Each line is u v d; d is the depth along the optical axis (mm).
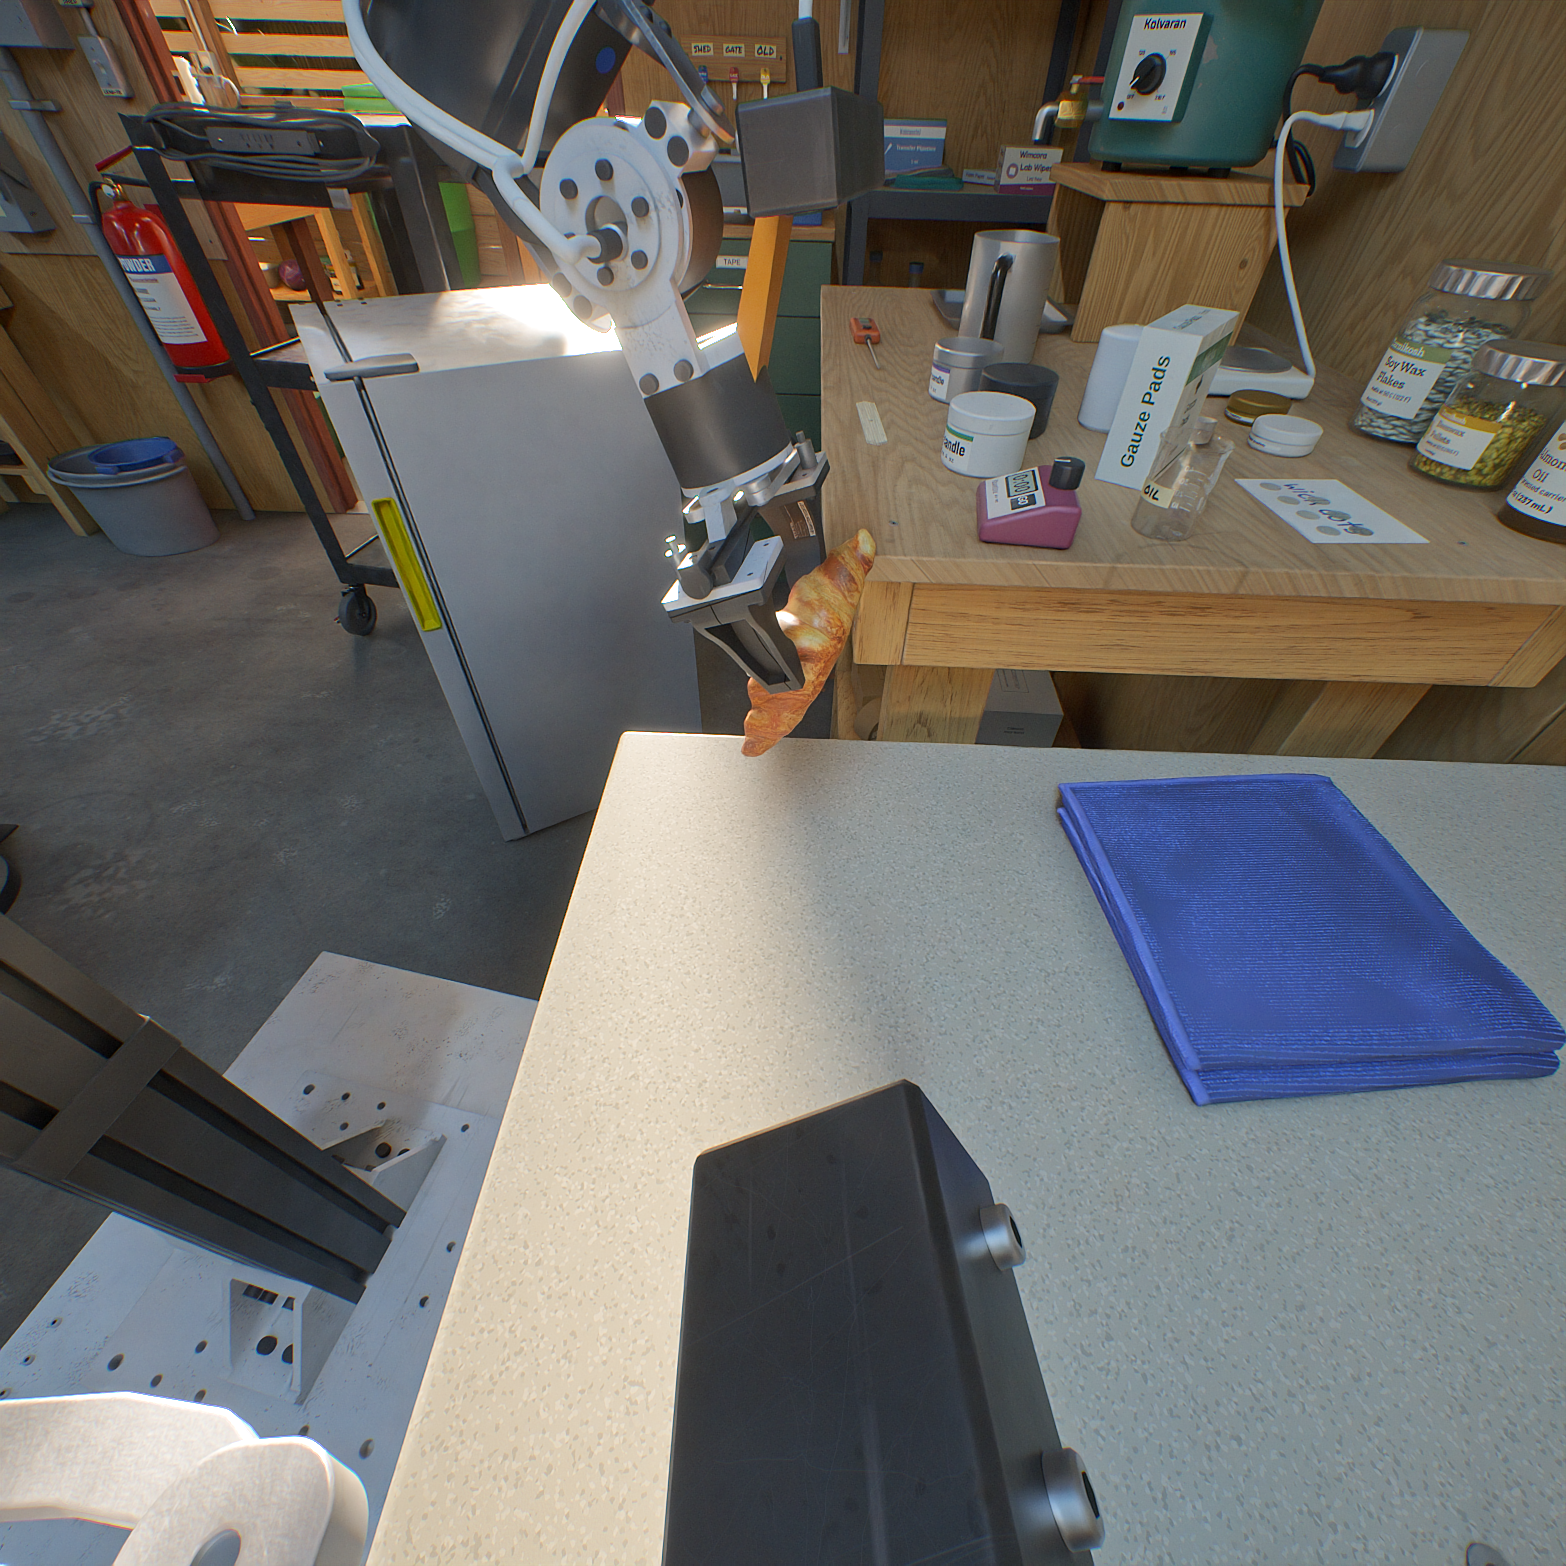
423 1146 558
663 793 492
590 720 1336
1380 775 522
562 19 241
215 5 3394
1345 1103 349
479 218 3943
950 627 526
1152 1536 242
